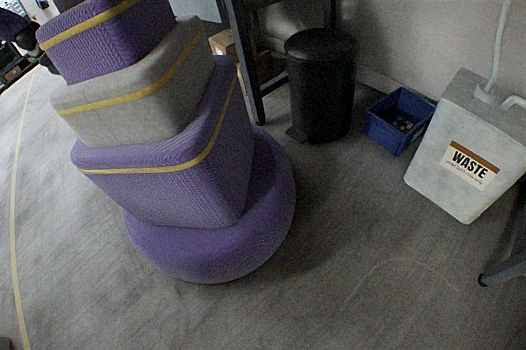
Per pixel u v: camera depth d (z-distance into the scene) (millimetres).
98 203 912
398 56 886
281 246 713
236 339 571
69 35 245
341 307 586
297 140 893
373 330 535
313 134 900
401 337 509
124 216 645
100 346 572
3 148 1478
